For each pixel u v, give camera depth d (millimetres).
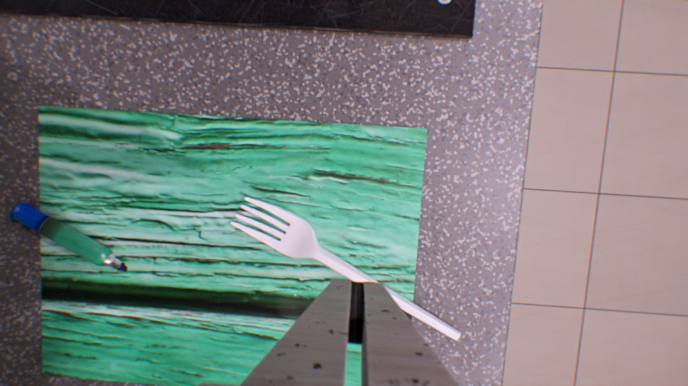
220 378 417
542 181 1284
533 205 1292
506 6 371
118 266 396
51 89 395
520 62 376
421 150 386
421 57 379
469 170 387
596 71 1245
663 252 1292
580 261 1305
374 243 397
